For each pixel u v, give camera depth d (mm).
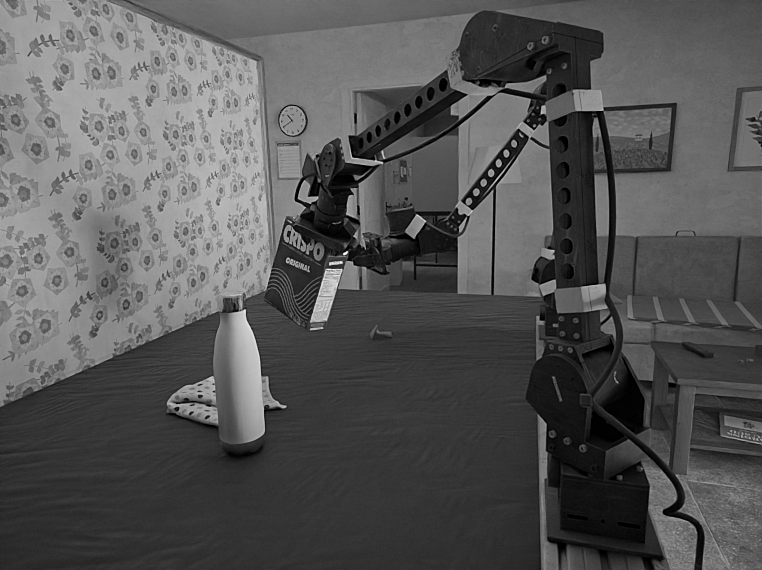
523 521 650
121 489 739
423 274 7122
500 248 4139
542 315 1241
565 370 550
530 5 3720
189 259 1568
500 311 1633
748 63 3463
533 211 4014
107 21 1247
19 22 1039
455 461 787
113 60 1267
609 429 596
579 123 539
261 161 1964
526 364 1177
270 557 599
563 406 559
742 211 3637
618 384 565
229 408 791
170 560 599
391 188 8473
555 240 571
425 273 7191
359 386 1076
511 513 665
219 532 643
